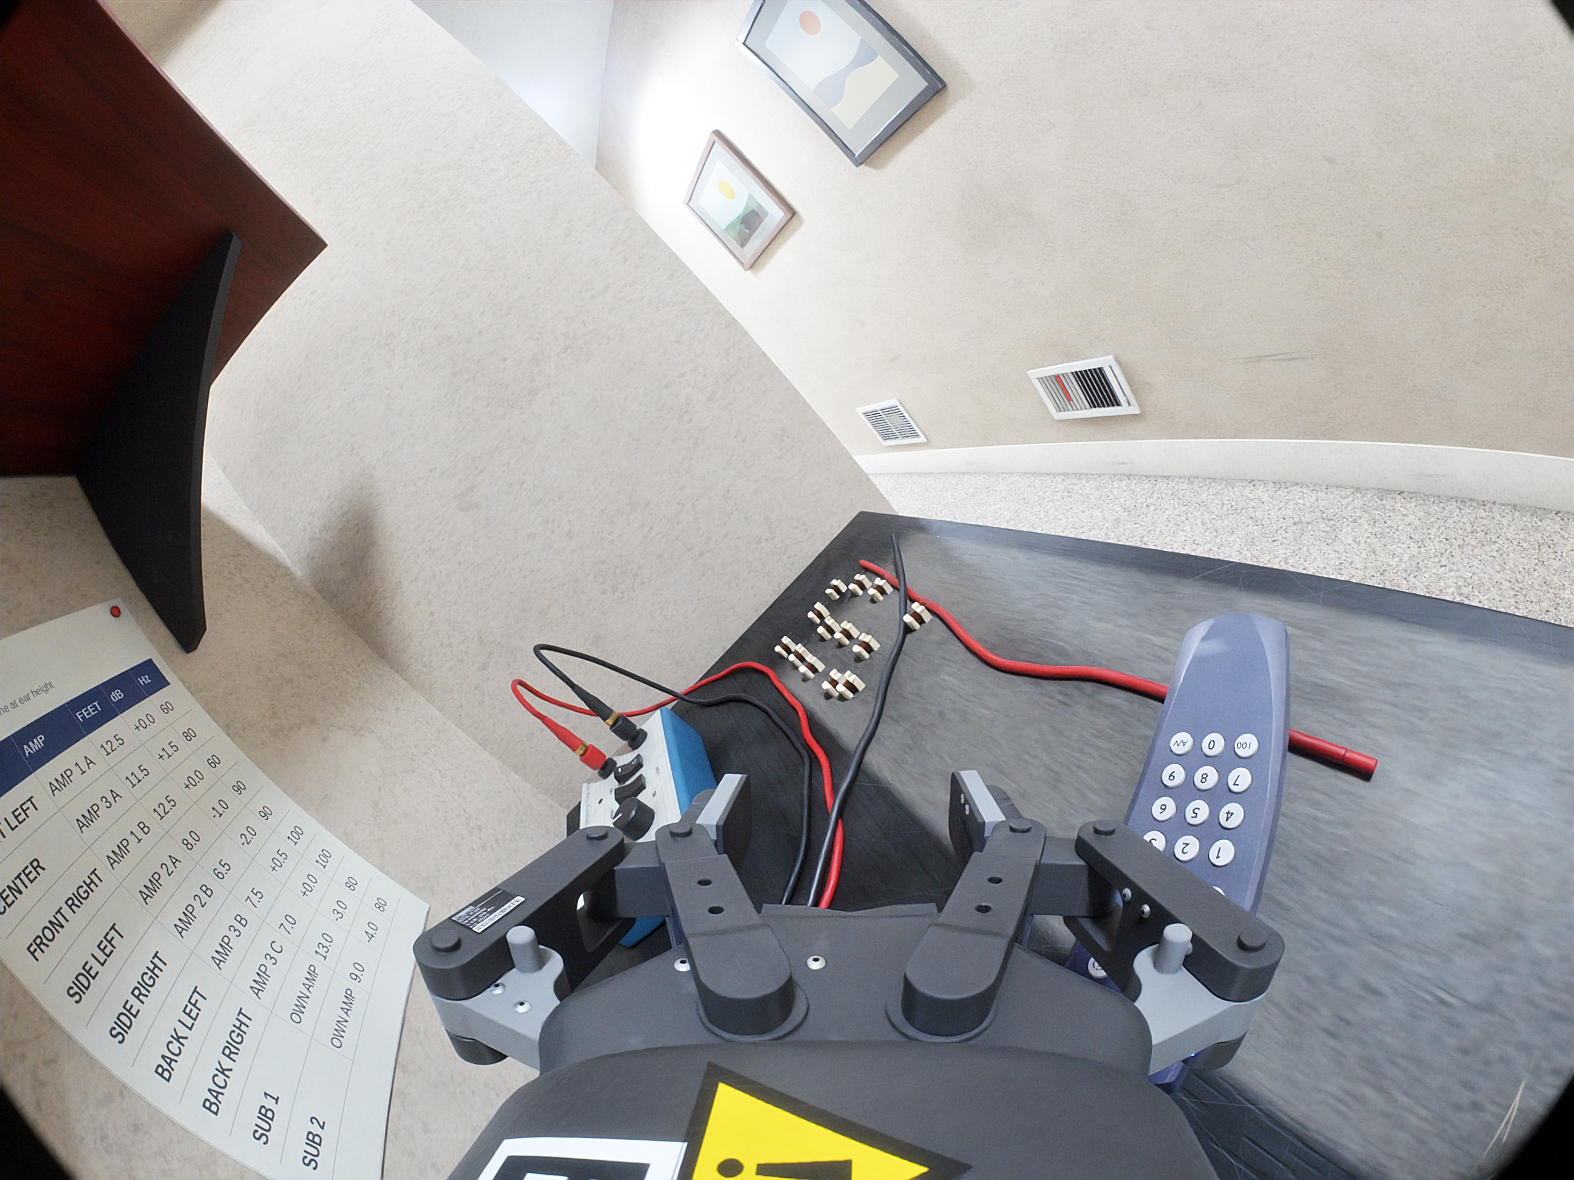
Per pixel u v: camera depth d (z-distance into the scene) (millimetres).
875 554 436
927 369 2011
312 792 232
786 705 361
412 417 411
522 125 395
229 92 233
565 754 499
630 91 1691
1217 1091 61
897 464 2849
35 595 85
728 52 1237
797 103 1261
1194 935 54
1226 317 886
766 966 57
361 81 312
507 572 461
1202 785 118
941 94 973
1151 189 803
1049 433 1740
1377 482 749
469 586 449
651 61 1456
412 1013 167
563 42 1294
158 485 176
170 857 107
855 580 427
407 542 424
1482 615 74
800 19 972
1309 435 879
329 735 285
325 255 348
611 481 484
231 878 134
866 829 232
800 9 940
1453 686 76
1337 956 64
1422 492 635
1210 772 118
